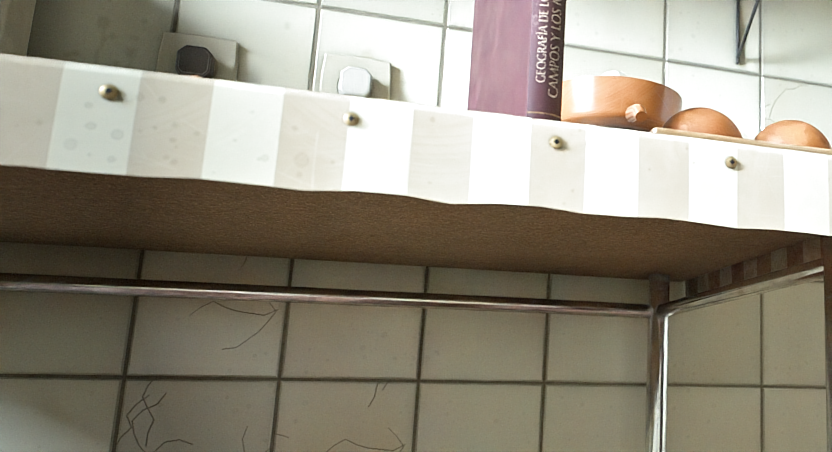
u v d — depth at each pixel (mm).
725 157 608
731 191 604
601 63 1203
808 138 690
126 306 950
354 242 900
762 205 610
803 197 624
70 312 931
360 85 1048
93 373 928
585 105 950
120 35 995
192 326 968
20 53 902
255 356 985
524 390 1085
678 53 1248
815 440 1216
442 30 1131
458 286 1079
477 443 1054
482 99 707
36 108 464
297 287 962
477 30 752
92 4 991
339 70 1066
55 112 467
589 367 1120
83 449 913
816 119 1312
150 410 941
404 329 1048
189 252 974
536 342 1101
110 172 471
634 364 1142
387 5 1110
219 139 493
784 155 625
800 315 1243
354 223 800
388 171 522
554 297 1120
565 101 963
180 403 952
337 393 1009
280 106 509
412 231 836
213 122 494
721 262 1006
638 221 776
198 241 903
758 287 822
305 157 508
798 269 748
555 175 560
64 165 464
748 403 1190
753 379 1199
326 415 1001
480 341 1077
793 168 626
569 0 1202
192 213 761
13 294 915
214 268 987
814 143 690
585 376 1116
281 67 1051
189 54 987
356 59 1076
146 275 961
